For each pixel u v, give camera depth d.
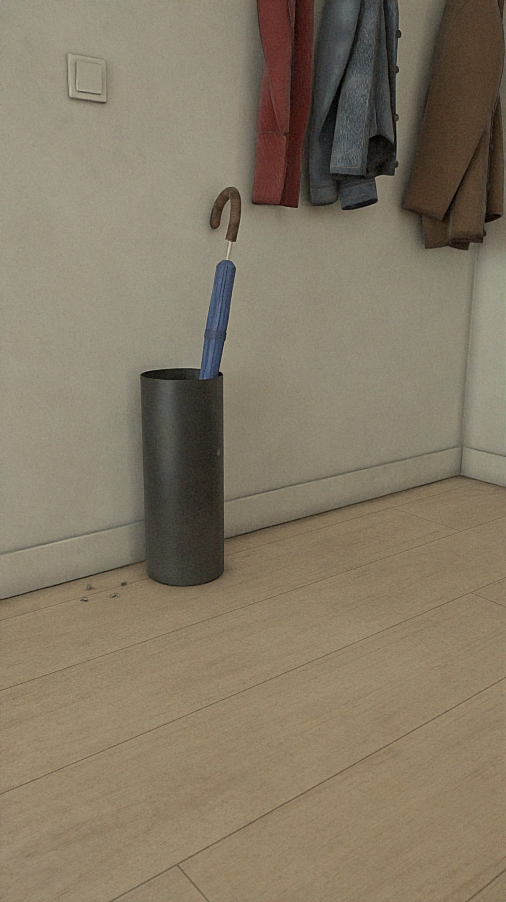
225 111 1.655
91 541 1.654
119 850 0.889
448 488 2.330
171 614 1.492
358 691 1.225
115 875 0.852
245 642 1.383
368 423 2.159
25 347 1.483
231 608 1.519
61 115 1.432
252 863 0.871
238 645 1.372
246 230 1.756
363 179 1.825
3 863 0.868
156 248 1.619
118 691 1.222
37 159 1.422
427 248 2.111
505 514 2.090
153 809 0.957
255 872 0.858
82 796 0.980
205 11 1.574
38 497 1.567
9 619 1.467
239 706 1.183
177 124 1.589
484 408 2.370
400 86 1.967
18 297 1.454
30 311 1.475
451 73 1.921
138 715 1.158
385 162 1.829
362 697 1.208
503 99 2.154
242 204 1.734
